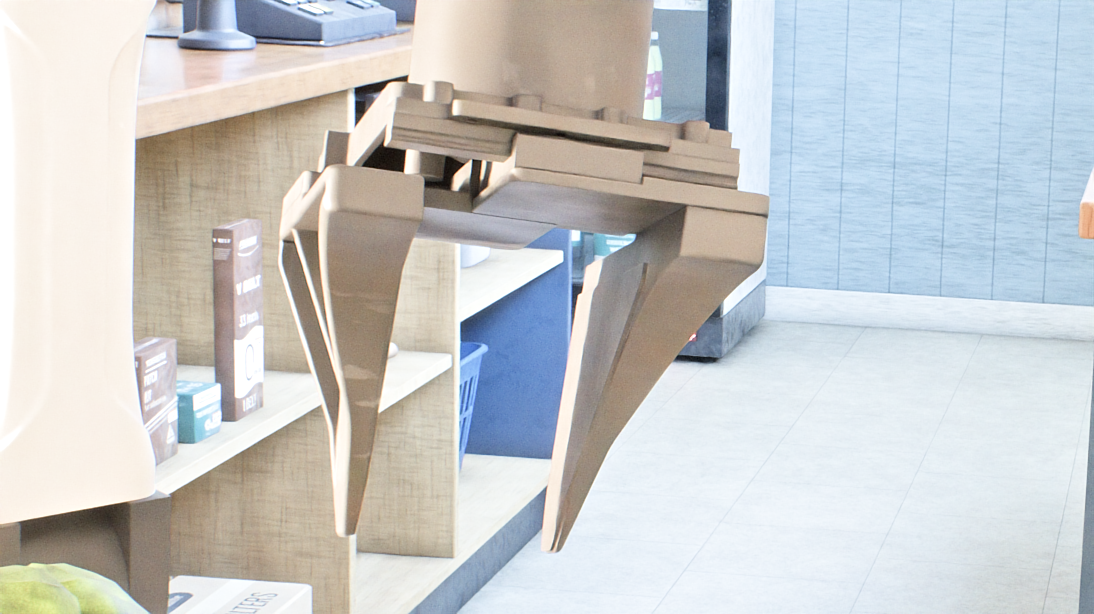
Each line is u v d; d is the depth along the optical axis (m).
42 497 0.767
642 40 0.568
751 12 5.592
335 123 2.943
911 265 6.060
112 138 0.759
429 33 0.553
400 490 3.495
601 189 0.525
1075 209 5.998
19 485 0.760
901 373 5.538
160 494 0.802
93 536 0.792
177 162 2.969
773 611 3.718
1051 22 5.911
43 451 0.764
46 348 0.757
